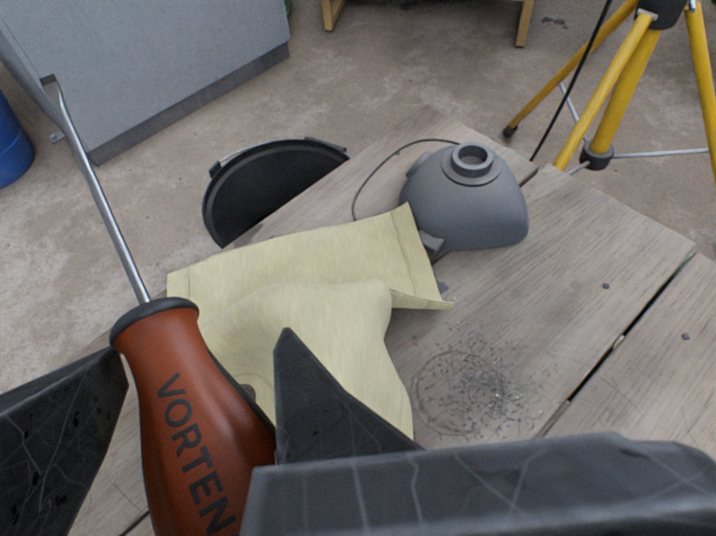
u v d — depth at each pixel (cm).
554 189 49.7
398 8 170.5
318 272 45.1
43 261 117.2
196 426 8.5
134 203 126.0
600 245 45.5
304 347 8.9
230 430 8.6
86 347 43.2
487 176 43.0
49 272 115.2
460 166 42.6
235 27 138.0
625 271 43.7
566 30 156.1
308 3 176.7
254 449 8.6
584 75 142.7
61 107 12.0
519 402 37.8
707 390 37.3
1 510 7.1
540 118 133.6
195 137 139.1
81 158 11.5
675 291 42.3
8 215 126.7
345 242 47.2
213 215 91.9
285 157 100.4
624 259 44.5
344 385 29.7
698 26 72.2
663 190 116.4
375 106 141.3
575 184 49.9
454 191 43.2
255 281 45.4
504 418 37.2
